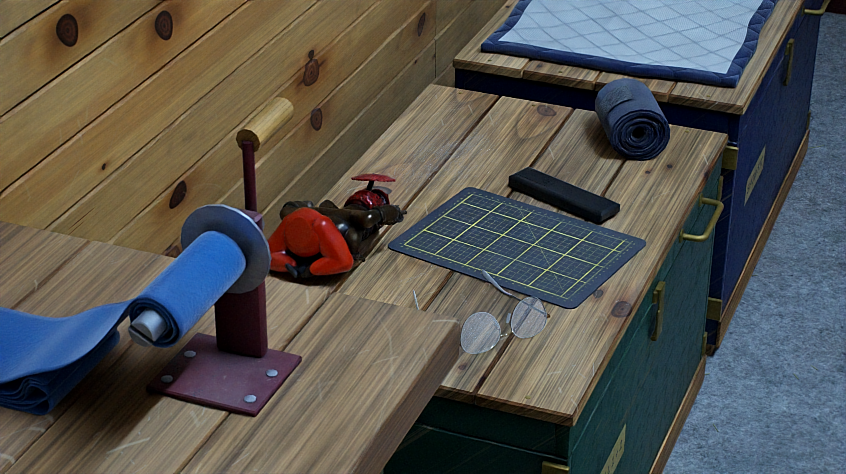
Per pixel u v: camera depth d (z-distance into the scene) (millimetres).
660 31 3115
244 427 1398
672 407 2791
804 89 3584
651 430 2652
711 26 3135
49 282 1591
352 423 1403
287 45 2622
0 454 1365
